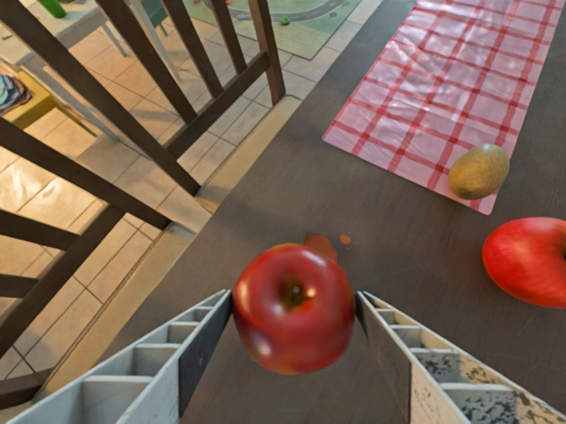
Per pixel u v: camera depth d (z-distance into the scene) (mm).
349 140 264
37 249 1050
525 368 174
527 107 266
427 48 315
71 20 895
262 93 1339
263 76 1394
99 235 443
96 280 977
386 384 175
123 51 1527
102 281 973
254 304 113
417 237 217
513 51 302
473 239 213
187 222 1053
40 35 274
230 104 566
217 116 551
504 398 59
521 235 164
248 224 233
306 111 286
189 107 484
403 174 243
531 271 155
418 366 68
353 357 184
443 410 56
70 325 914
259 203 241
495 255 177
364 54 319
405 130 264
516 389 59
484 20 328
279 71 642
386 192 237
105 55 1576
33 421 53
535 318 186
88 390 62
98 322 484
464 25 328
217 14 443
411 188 237
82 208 1118
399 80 295
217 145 1213
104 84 1460
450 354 75
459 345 182
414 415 69
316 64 1405
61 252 406
